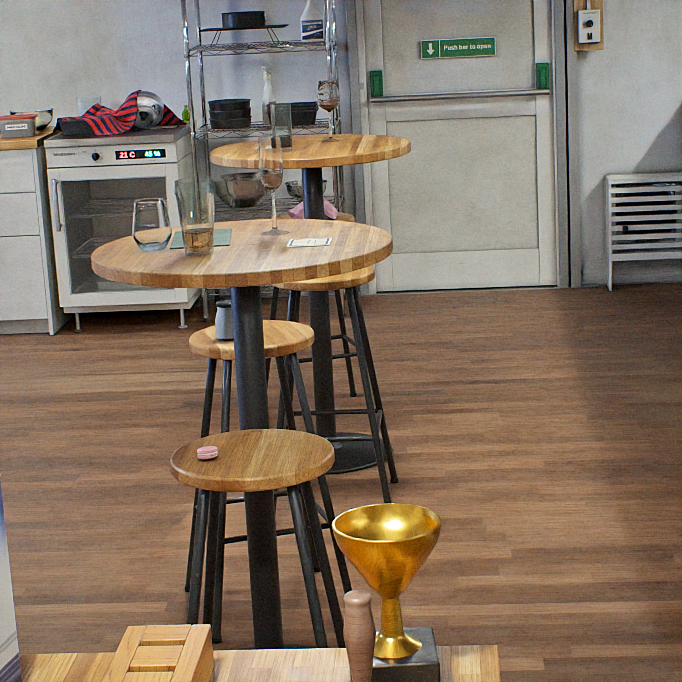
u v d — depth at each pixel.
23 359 7.083
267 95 7.659
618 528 4.665
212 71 7.877
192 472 2.996
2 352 7.235
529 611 4.118
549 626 4.021
